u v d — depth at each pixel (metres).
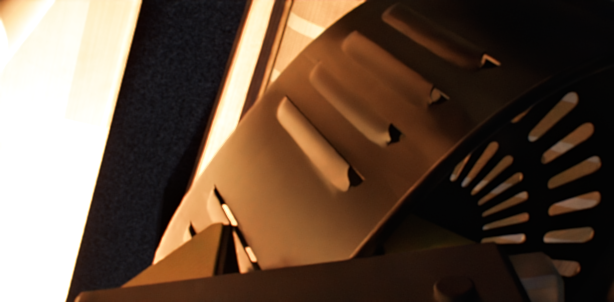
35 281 0.455
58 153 0.413
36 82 0.391
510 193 0.303
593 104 0.300
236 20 1.178
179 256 0.181
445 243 0.171
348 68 0.220
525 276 0.150
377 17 0.231
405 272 0.131
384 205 0.175
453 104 0.182
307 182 0.201
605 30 0.191
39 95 0.395
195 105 1.245
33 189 0.423
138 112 1.242
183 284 0.136
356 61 0.219
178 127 1.262
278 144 0.221
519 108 0.167
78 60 0.388
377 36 0.223
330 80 0.219
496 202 0.302
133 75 1.208
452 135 0.175
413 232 0.178
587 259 0.331
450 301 0.120
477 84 0.183
